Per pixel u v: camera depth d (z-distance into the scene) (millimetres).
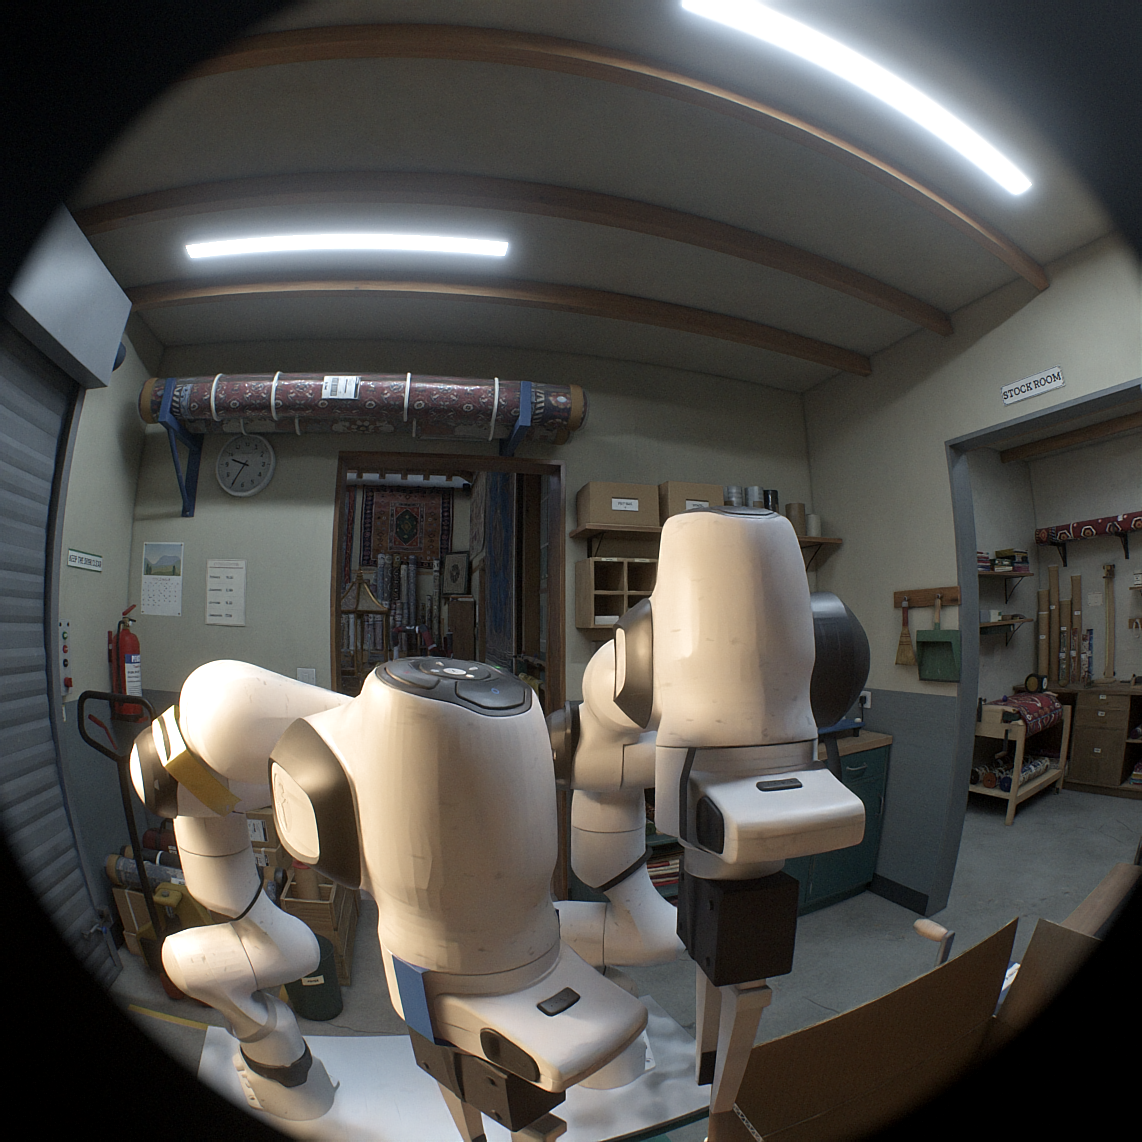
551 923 225
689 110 1145
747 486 3012
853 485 2786
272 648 2269
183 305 1857
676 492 2602
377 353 2507
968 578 2096
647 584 2644
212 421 2094
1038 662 3680
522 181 1471
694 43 890
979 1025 323
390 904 207
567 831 2575
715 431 2985
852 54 785
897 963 1644
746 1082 274
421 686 216
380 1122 514
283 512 2331
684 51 922
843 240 1667
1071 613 3549
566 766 683
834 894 2270
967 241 1474
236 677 411
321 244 1620
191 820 523
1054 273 1398
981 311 1831
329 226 1570
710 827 227
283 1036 517
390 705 211
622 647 355
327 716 266
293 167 1240
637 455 2839
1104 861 1754
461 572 10793
